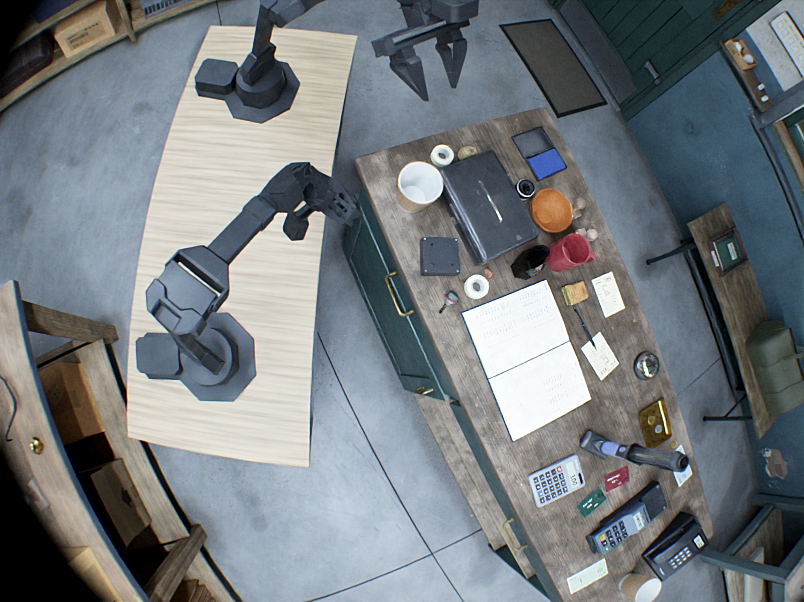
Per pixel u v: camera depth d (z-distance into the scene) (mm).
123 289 1612
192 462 1544
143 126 1782
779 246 1904
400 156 1132
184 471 1520
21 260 1419
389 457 1810
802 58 1344
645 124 2495
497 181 1100
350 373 1850
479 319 1083
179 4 1850
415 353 1371
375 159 1111
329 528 1652
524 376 1083
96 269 1581
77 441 1239
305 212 838
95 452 1262
